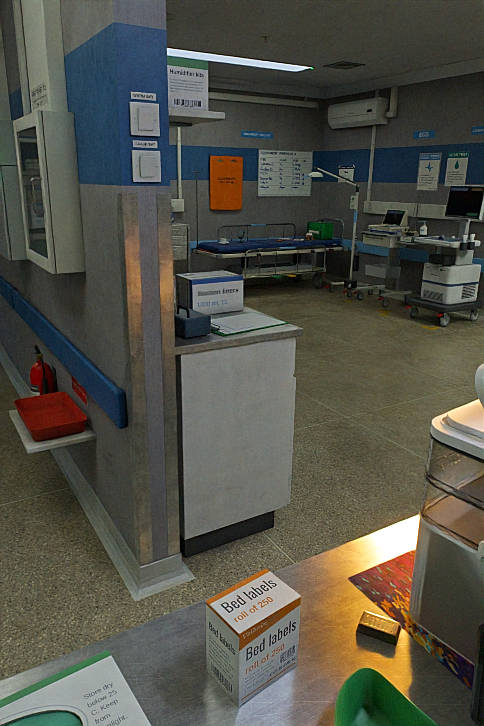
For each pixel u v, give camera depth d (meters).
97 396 2.045
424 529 0.675
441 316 5.700
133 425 1.819
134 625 1.859
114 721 0.508
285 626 0.617
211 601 0.612
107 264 1.813
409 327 5.684
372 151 7.061
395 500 2.604
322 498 2.613
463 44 5.025
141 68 1.528
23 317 3.237
